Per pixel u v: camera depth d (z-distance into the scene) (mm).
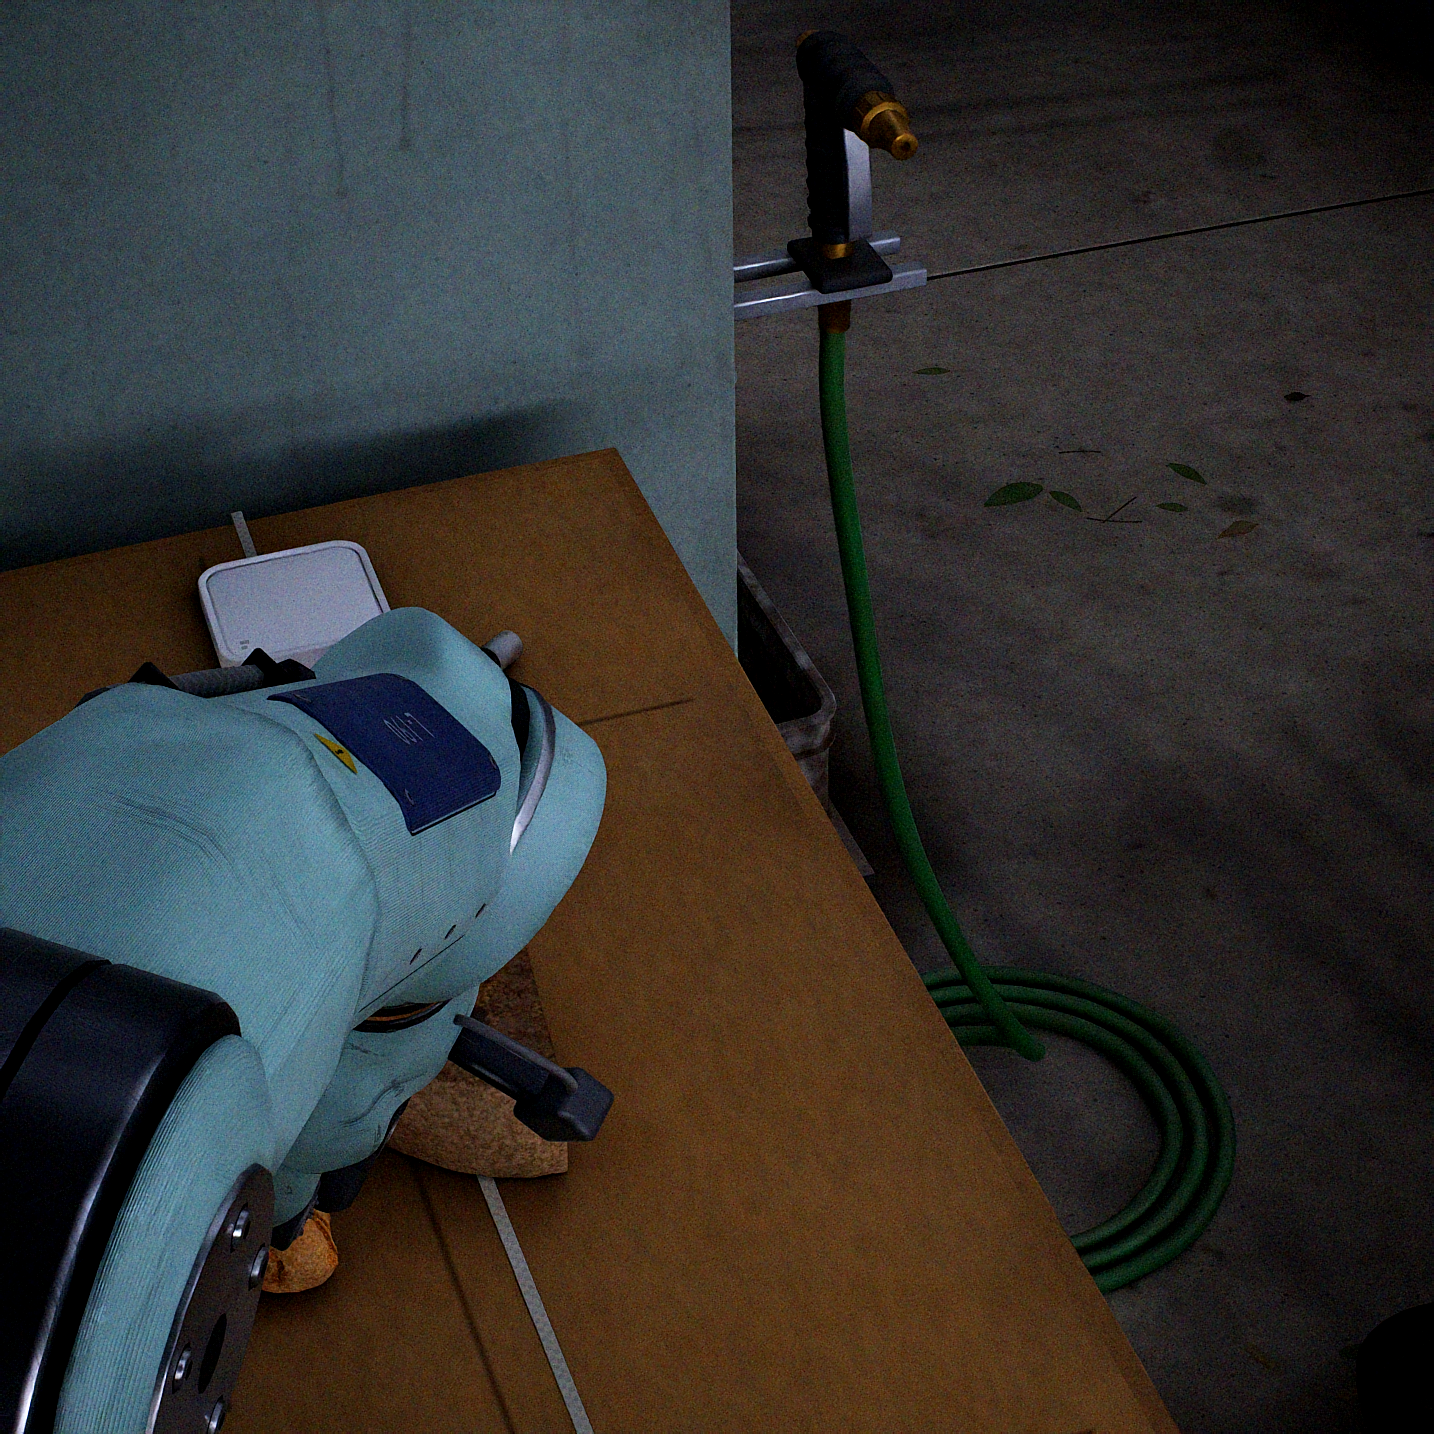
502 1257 1166
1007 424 3125
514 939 751
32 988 408
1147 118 3698
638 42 1585
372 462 1686
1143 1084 2339
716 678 1463
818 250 1773
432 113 1568
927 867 2088
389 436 1679
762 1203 1188
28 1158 384
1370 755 2678
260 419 1643
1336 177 3572
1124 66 3819
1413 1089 2340
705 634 1493
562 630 1497
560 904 1333
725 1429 1096
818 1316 1140
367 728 610
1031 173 3577
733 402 1748
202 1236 403
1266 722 2719
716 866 1352
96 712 516
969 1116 1225
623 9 1570
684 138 1630
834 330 1804
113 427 1613
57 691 1463
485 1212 1186
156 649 1489
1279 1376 2110
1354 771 2660
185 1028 410
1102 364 3221
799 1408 1104
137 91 1500
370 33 1527
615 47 1582
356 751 584
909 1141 1214
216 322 1597
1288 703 2741
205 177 1543
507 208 1618
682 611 1508
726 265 1689
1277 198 3527
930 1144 1213
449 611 1511
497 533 1566
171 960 455
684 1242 1172
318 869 510
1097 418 3133
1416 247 3432
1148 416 3136
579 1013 1277
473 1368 1121
